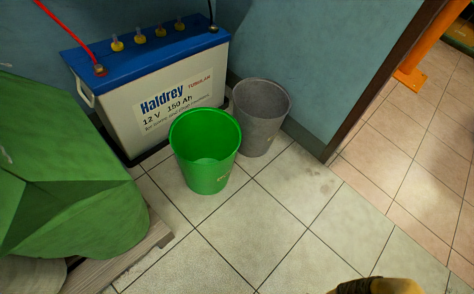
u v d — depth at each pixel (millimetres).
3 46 558
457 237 1010
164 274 695
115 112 665
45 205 302
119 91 630
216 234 804
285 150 1078
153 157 913
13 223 285
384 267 860
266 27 857
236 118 846
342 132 898
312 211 935
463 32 2331
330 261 834
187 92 868
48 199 299
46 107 394
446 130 1473
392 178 1125
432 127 1452
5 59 573
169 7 805
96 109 752
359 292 244
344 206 979
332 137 956
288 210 916
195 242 773
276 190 954
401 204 1048
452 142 1414
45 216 314
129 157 845
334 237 891
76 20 620
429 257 923
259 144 924
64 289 550
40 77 643
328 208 958
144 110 754
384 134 1296
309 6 700
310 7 700
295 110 1010
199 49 763
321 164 1077
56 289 511
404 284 177
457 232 1026
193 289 690
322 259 832
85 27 646
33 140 314
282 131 1138
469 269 930
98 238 450
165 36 743
